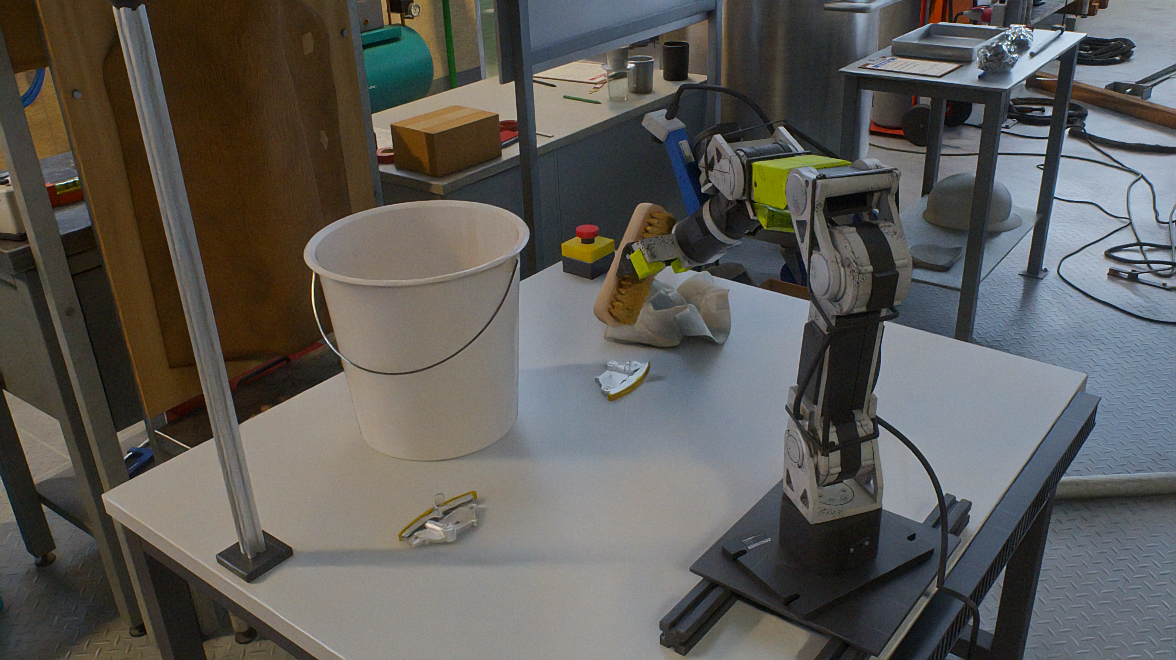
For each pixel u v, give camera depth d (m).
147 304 1.772
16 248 1.669
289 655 2.014
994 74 2.724
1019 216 3.365
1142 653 1.933
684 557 1.119
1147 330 3.097
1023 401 1.381
